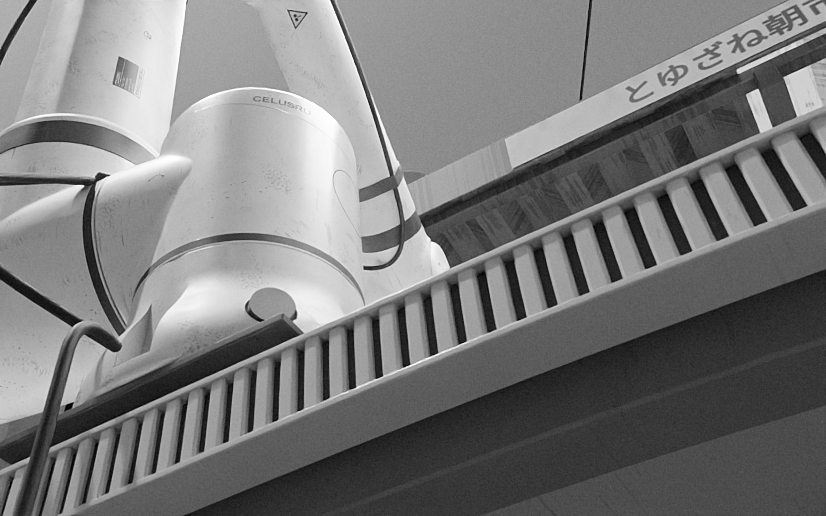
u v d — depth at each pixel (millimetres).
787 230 307
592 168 2626
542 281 348
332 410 363
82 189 672
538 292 342
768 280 324
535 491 378
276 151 639
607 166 2643
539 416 357
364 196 1219
